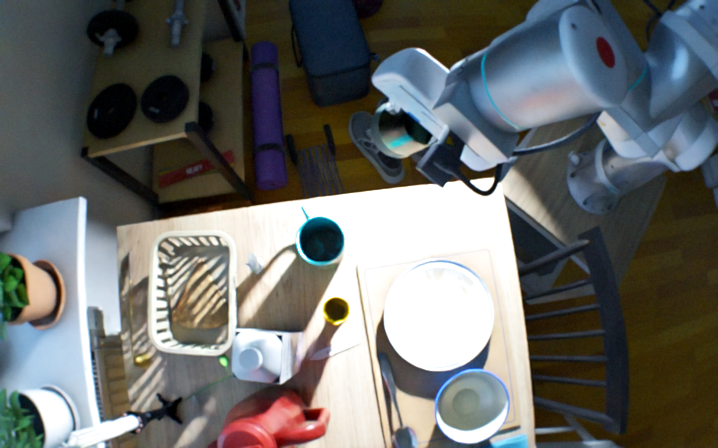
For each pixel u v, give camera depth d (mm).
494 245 812
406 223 822
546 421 1418
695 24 318
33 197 805
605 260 720
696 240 1555
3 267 520
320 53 1461
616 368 696
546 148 442
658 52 370
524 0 1813
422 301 779
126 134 1002
